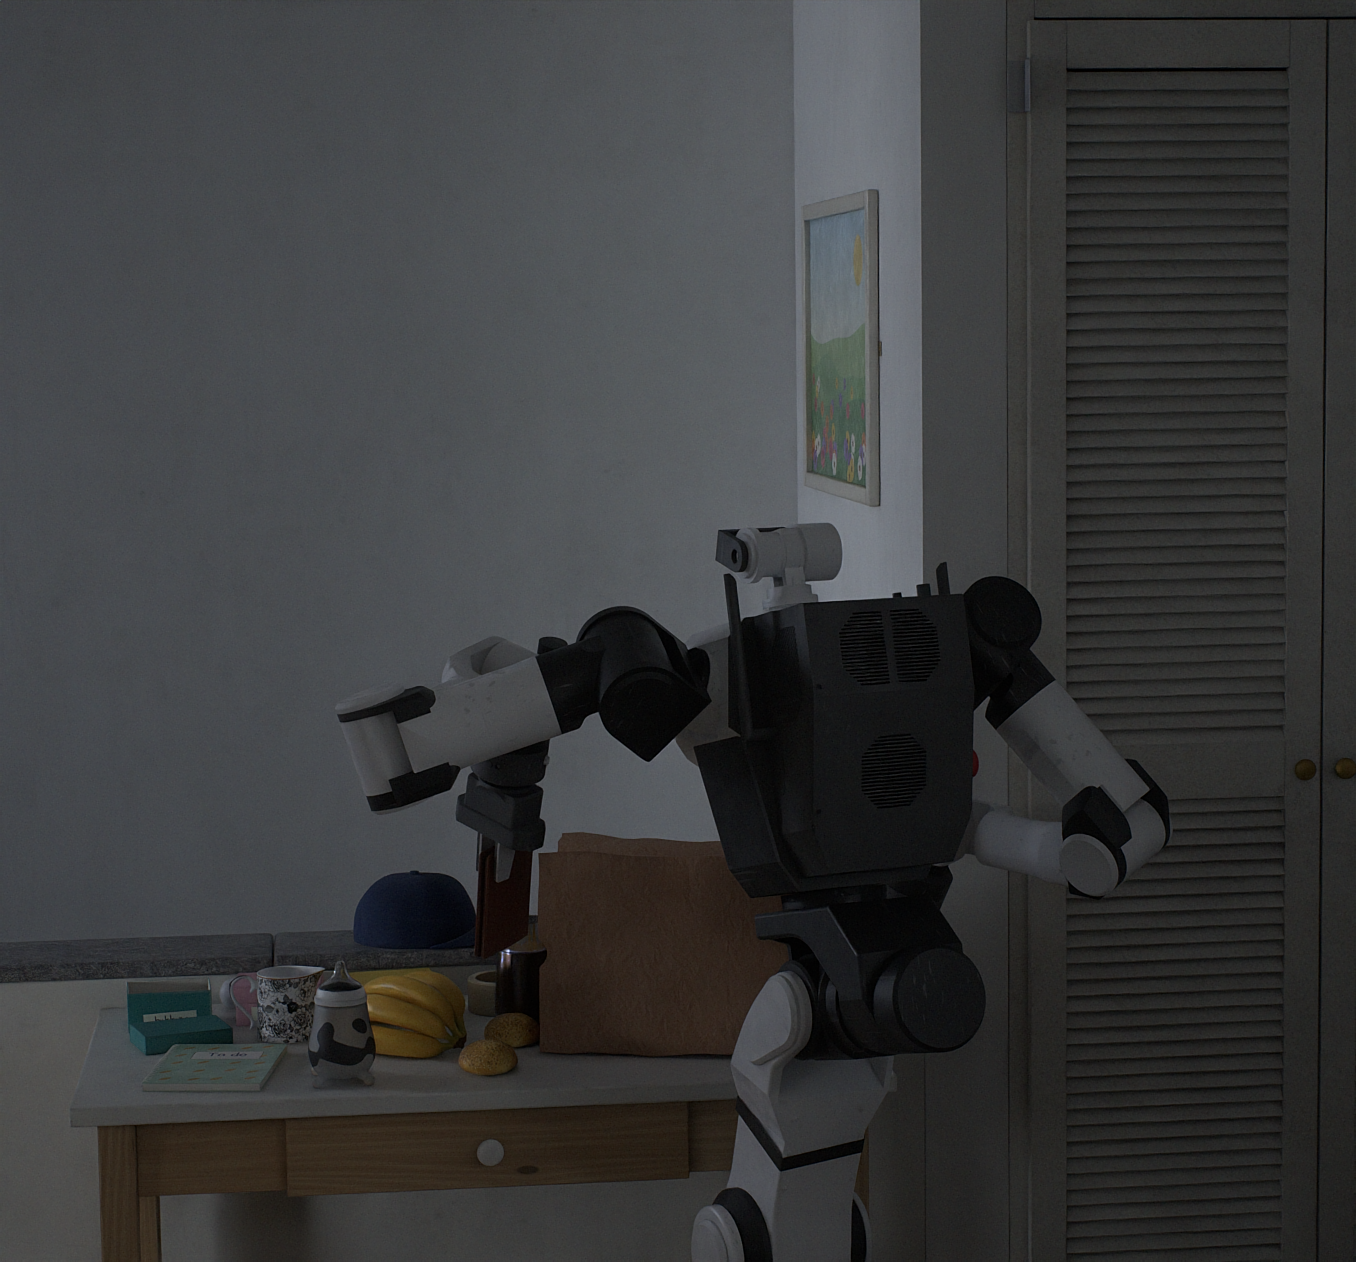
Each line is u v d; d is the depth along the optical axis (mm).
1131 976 4326
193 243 5177
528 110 5219
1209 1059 4361
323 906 5314
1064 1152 4340
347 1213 4252
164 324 5185
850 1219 3485
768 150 5273
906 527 4365
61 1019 4180
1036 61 4181
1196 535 4281
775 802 3279
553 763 5336
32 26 5112
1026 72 4168
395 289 5223
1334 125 4238
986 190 4212
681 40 5237
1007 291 4230
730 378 5304
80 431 5187
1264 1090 4374
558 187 5238
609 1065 3796
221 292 5191
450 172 5214
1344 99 4236
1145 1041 4339
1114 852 3406
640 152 5248
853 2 4679
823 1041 3298
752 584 5344
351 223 5204
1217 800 4324
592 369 5275
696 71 5245
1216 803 4322
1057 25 4180
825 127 4958
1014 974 4328
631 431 5294
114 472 5200
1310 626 4305
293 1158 3683
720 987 3814
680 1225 4308
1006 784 4299
